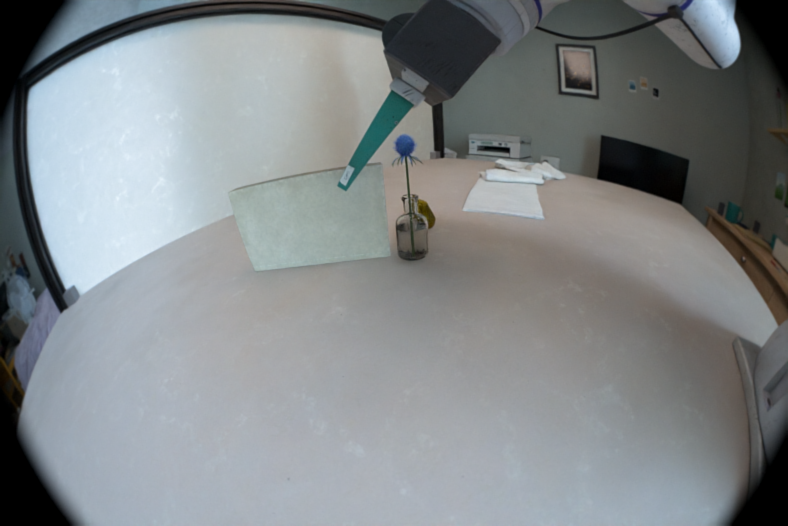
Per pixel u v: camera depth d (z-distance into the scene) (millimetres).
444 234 327
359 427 113
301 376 144
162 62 255
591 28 769
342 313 201
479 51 122
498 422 107
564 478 68
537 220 357
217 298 226
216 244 378
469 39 118
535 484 71
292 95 576
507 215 381
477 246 290
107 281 282
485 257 265
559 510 54
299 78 567
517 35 138
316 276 256
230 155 510
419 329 179
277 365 151
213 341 168
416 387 135
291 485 79
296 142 645
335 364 153
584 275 215
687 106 555
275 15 408
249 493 69
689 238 264
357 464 93
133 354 136
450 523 63
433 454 97
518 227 335
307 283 245
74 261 207
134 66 196
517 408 112
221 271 282
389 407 124
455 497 74
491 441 98
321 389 135
